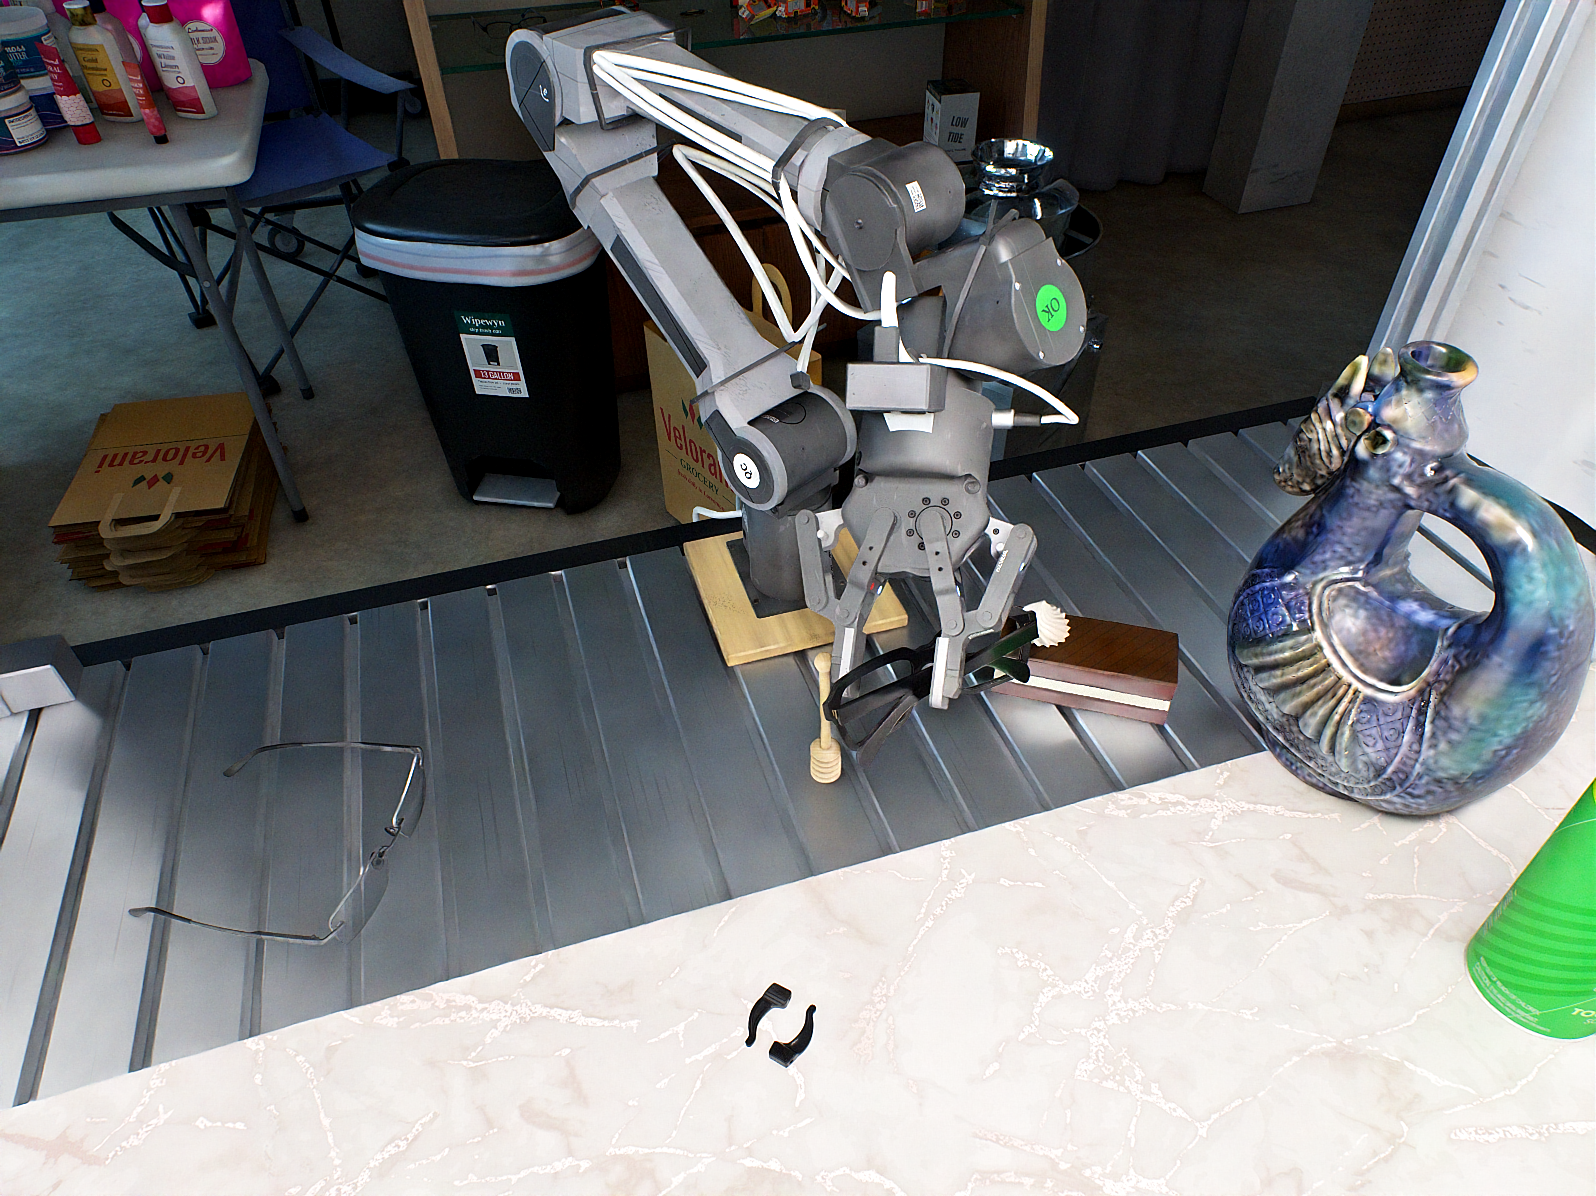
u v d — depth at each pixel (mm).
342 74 2598
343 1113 552
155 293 3069
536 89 695
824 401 754
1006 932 620
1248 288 2972
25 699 761
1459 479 577
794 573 800
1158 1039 572
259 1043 580
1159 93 3301
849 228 580
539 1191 522
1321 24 3024
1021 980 598
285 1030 585
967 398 573
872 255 578
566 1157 533
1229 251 3151
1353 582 647
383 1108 553
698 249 750
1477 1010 582
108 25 1865
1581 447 881
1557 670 564
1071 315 556
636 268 742
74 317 2964
